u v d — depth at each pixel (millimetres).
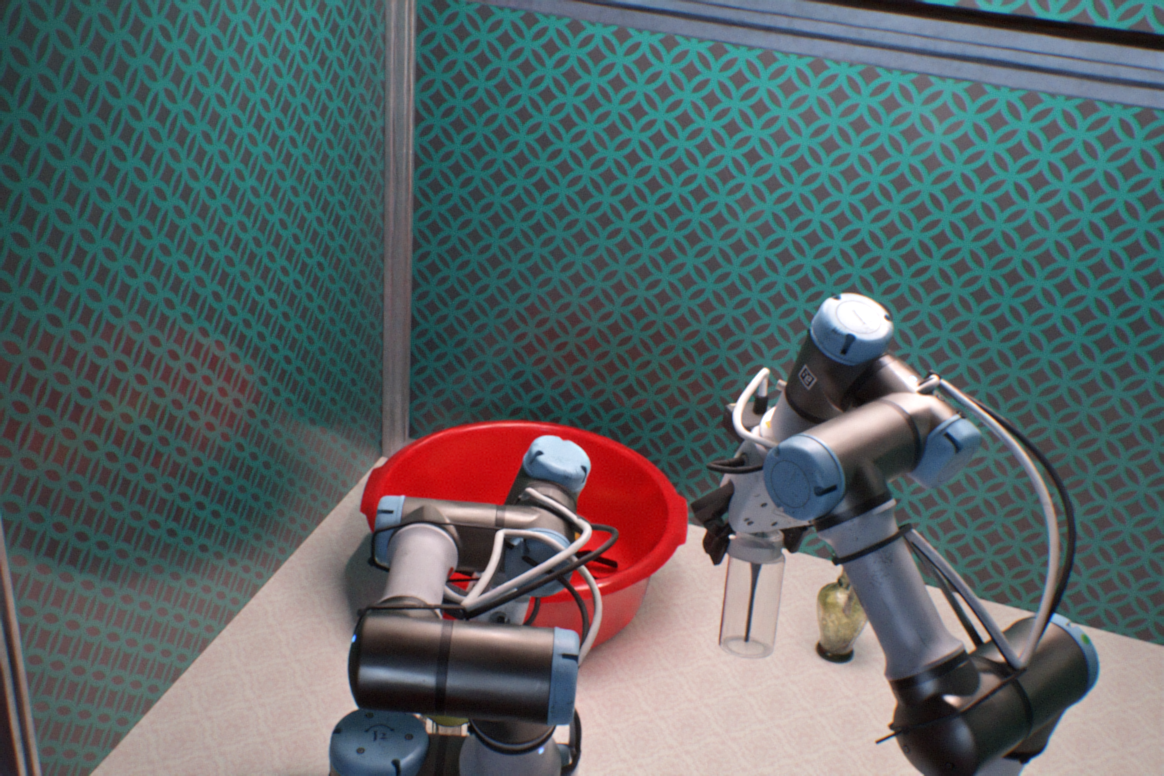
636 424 1950
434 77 1810
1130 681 1768
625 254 1834
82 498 1386
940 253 1689
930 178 1652
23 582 1328
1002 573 1862
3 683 1287
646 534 1854
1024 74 738
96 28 1238
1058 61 736
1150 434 1705
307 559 1873
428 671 1085
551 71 1751
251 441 1692
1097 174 1586
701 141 1726
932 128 1624
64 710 1447
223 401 1605
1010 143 1603
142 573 1527
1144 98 724
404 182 1865
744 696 1697
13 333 1228
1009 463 1785
